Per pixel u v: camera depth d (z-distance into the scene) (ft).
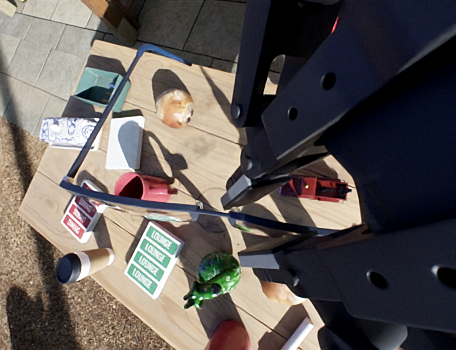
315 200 1.270
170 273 1.496
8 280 5.612
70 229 1.780
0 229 6.013
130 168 1.702
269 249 0.216
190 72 1.691
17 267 5.602
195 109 1.627
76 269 1.338
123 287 1.599
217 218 1.446
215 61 4.568
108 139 1.863
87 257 1.435
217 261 1.248
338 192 1.169
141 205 0.260
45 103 6.190
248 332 1.281
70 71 6.047
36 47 6.745
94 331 4.563
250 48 0.180
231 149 1.486
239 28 4.501
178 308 1.440
